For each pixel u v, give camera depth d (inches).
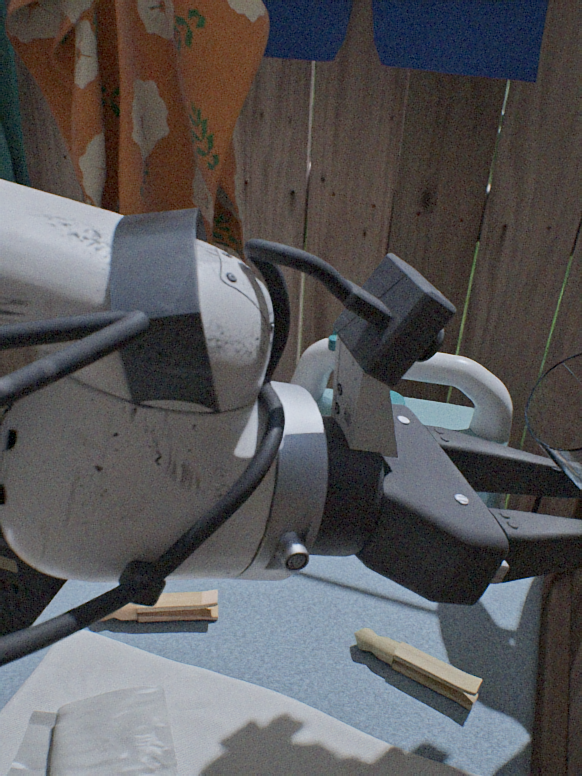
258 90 46.80
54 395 9.10
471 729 20.59
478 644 22.94
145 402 8.79
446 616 23.79
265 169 49.31
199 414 9.11
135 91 33.50
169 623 23.12
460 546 10.92
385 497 11.23
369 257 50.09
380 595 24.38
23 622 61.74
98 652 22.11
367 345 10.35
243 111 47.80
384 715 20.83
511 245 46.60
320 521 10.41
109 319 8.03
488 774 19.57
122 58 31.95
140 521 9.42
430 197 46.74
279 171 49.07
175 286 8.25
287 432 10.34
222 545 10.00
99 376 8.71
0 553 56.95
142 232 8.82
